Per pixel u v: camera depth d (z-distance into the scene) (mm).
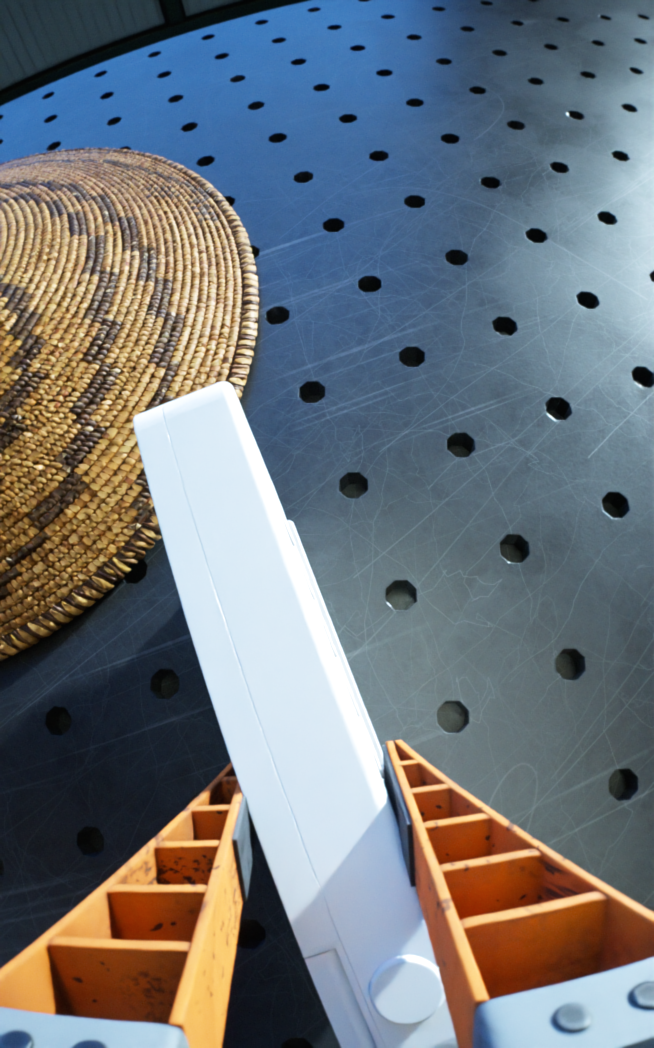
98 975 69
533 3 413
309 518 248
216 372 267
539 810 198
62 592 236
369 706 219
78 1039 51
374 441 258
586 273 283
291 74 381
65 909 198
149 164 334
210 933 75
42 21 1100
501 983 70
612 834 191
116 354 254
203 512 146
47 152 364
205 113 371
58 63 1223
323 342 281
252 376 278
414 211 310
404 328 279
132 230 281
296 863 115
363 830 116
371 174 325
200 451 153
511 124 341
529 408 257
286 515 250
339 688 128
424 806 115
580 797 197
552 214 301
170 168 335
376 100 357
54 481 238
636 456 244
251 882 198
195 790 213
